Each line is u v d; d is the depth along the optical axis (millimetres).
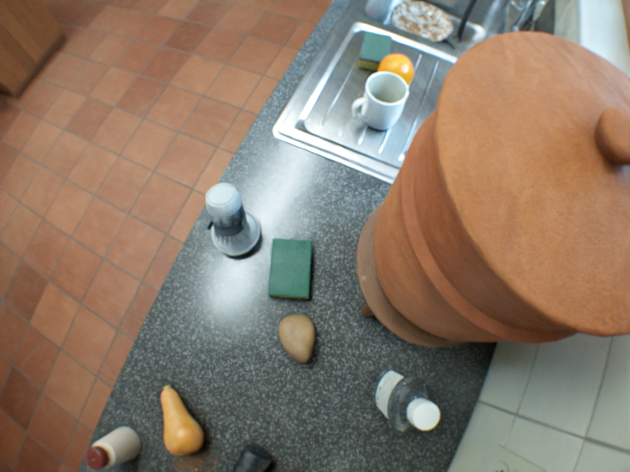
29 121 1832
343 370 575
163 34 2000
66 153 1745
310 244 611
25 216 1633
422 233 250
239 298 615
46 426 1301
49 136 1787
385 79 672
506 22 826
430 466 519
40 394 1350
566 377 361
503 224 168
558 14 828
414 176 265
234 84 1851
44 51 1868
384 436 539
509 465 372
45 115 1839
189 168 1695
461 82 197
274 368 578
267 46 1935
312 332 558
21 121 1836
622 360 283
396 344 587
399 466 521
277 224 656
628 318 152
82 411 1336
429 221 232
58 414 1323
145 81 1879
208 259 637
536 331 227
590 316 154
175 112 1802
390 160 699
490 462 421
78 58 1977
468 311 235
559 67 197
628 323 152
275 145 707
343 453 531
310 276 626
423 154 243
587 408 301
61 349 1422
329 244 643
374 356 582
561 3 821
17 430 1285
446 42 1025
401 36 798
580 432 292
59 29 1896
